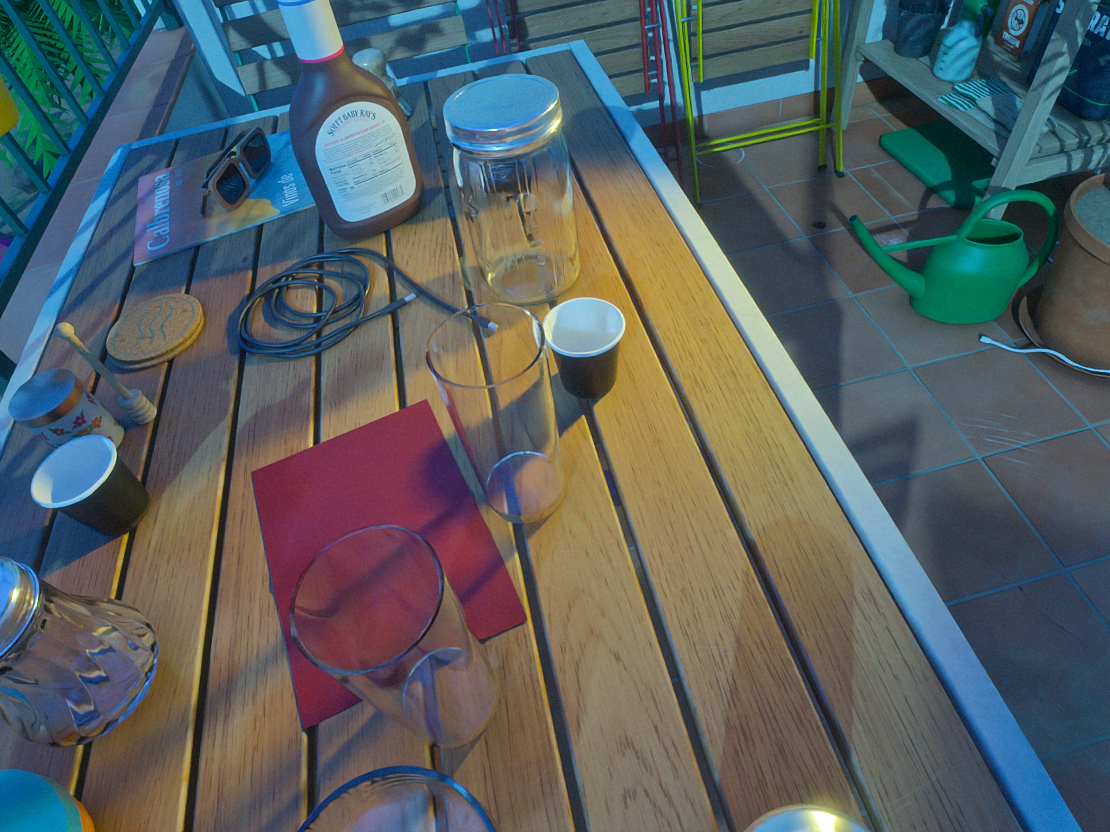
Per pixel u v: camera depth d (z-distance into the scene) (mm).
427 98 946
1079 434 1265
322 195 633
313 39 538
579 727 364
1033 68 1571
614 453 479
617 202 676
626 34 1640
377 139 616
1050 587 1088
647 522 440
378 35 1230
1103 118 1454
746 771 341
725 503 1266
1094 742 939
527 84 494
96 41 1159
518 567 431
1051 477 1215
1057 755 935
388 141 625
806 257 1685
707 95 2000
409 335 585
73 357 625
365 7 1207
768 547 419
